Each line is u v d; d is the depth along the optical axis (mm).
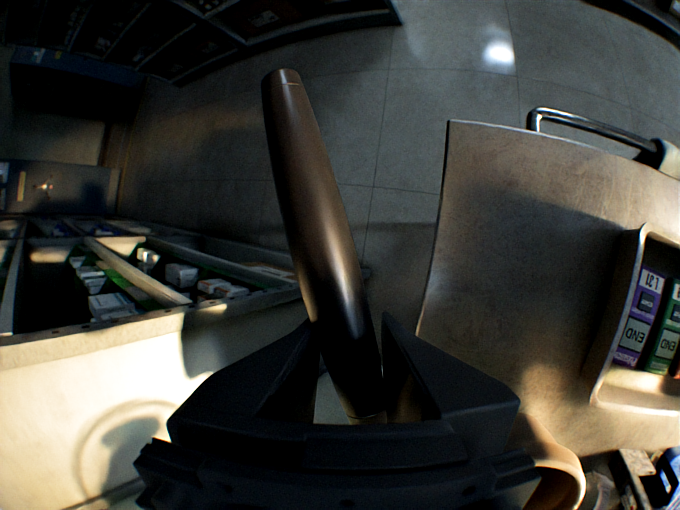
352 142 1195
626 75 545
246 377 64
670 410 80
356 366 96
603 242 159
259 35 1264
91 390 252
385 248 1157
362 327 97
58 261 727
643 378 128
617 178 146
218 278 836
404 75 1061
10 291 224
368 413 99
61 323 705
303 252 94
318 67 1253
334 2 989
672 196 112
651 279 121
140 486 294
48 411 177
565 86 736
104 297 462
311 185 92
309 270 94
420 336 237
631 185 139
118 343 293
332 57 1213
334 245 93
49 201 1703
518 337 198
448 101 990
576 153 164
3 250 462
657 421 107
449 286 225
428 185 1062
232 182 1542
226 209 1571
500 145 196
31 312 602
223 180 1579
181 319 399
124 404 305
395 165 1117
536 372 189
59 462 166
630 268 125
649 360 118
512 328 200
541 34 730
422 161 1065
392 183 1128
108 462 254
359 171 1189
